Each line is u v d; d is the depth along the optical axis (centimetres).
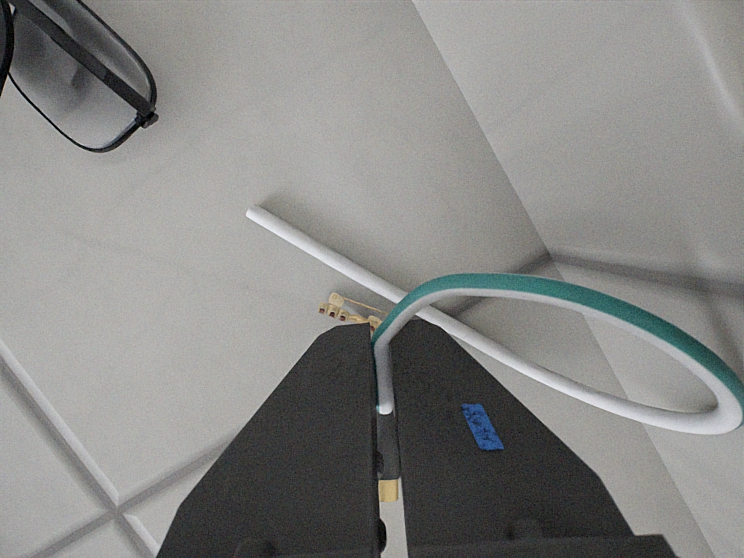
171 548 6.5
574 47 7.5
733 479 11.2
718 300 7.7
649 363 11.9
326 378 10.1
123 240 14.3
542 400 15.4
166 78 13.7
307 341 15.0
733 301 7.4
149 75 12.7
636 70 6.5
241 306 14.7
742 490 11.0
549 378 14.0
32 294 14.5
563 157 10.0
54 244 14.3
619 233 9.6
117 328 14.8
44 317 14.7
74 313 14.7
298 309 14.8
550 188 11.6
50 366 14.9
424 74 13.8
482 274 8.8
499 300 14.9
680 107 6.2
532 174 12.1
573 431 15.6
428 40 13.7
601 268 11.4
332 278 14.7
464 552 5.5
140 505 15.7
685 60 5.7
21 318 14.6
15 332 14.7
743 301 7.2
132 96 11.9
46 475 15.5
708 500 13.6
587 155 9.0
